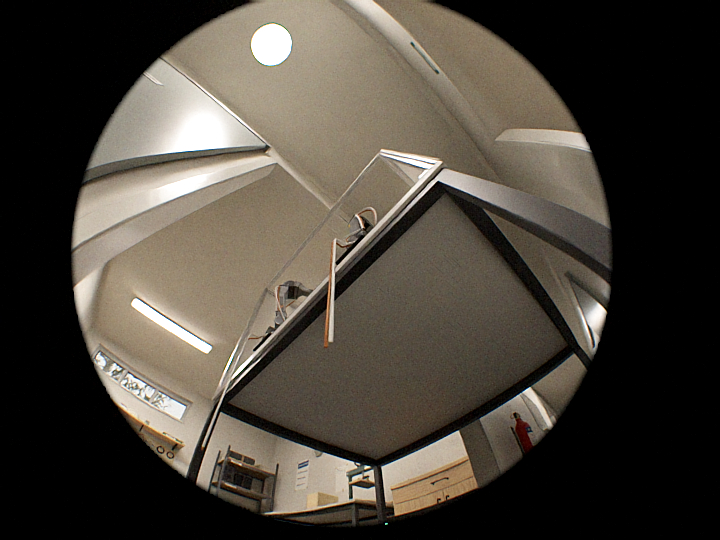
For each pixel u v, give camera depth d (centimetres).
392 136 206.5
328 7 159.0
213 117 126.4
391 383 89.0
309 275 269.8
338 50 175.4
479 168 218.7
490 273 67.3
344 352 80.7
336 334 76.9
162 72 117.9
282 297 115.5
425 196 53.7
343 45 173.7
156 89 94.2
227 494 278.4
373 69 182.2
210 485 271.2
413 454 216.9
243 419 95.0
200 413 349.2
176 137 78.3
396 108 196.1
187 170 79.3
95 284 255.4
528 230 28.1
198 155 88.0
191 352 327.0
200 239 248.1
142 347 325.4
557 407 443.8
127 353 325.8
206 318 297.4
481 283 68.8
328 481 265.0
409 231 61.2
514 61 173.1
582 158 98.1
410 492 153.6
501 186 33.2
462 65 179.0
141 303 281.5
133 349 328.5
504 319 75.6
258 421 97.6
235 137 129.4
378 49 175.1
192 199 73.4
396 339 78.3
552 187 147.9
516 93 186.8
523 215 26.7
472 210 55.2
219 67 177.6
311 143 208.5
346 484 244.1
